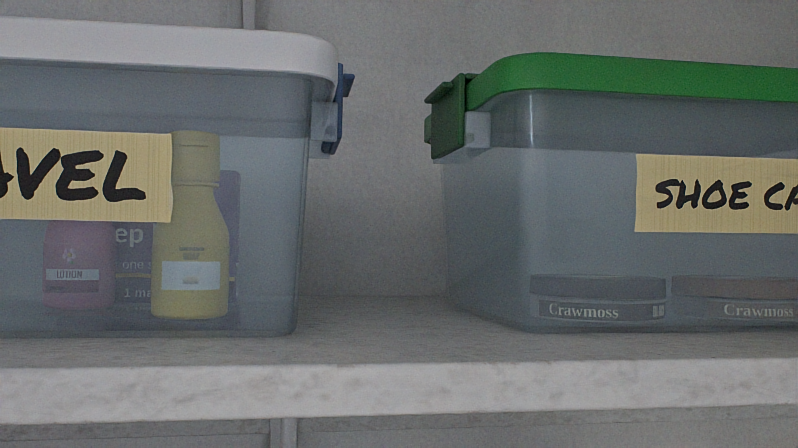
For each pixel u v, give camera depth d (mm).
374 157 608
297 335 333
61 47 296
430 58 619
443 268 616
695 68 349
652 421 623
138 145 311
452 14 624
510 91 343
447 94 422
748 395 282
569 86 337
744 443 659
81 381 240
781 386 284
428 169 616
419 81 617
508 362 267
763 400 283
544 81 336
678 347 311
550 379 268
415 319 413
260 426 566
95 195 309
